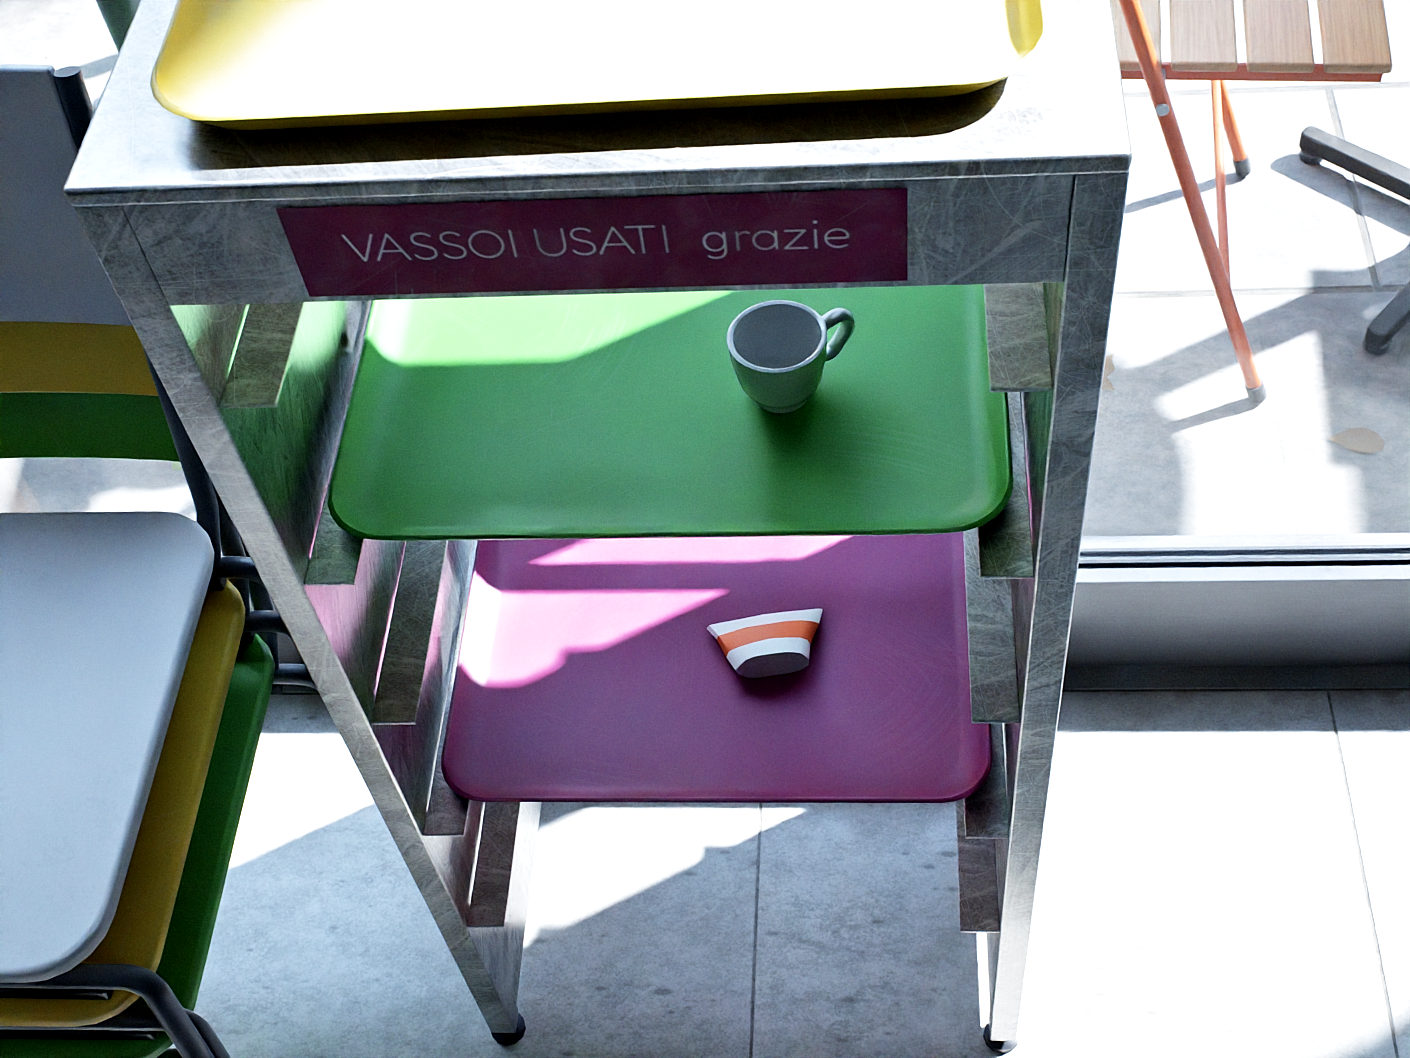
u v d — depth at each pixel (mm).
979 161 792
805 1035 1684
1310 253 2260
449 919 1485
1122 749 1843
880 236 833
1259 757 1824
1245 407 2113
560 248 850
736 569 1491
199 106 849
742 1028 1694
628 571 1500
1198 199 1873
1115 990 1685
